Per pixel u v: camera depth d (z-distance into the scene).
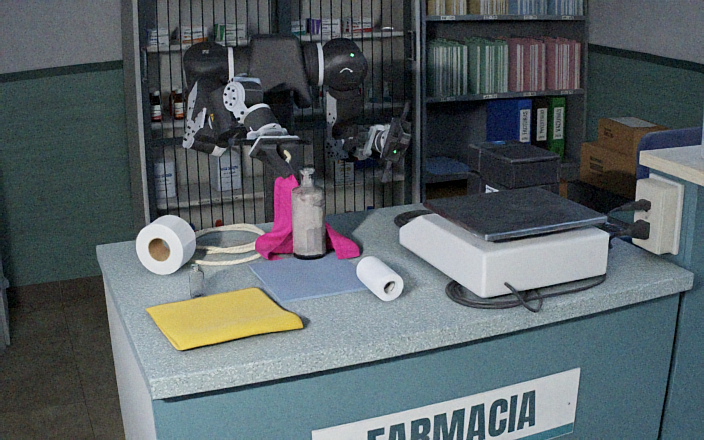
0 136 3.402
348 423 1.217
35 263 3.606
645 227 1.416
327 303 1.293
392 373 1.223
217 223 3.740
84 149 3.559
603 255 1.334
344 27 3.649
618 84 3.817
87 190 3.612
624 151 3.404
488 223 1.292
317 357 1.135
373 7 3.840
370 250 1.524
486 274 1.255
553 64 3.929
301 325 1.195
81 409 2.763
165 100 3.607
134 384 1.296
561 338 1.327
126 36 3.332
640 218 1.445
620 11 3.709
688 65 3.349
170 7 3.503
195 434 1.133
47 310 3.596
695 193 1.366
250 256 1.483
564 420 1.376
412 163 3.775
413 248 1.465
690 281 1.370
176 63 3.581
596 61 3.945
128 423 1.536
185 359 1.113
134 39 3.149
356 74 1.909
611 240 1.547
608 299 1.304
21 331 3.376
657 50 3.520
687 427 1.526
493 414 1.311
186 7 3.528
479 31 4.074
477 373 1.281
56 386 2.917
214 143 1.716
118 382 1.597
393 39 3.782
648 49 3.575
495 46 3.804
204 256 1.508
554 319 1.271
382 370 1.215
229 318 1.217
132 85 3.292
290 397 1.171
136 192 3.514
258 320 1.180
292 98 3.461
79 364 3.094
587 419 1.404
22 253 3.572
